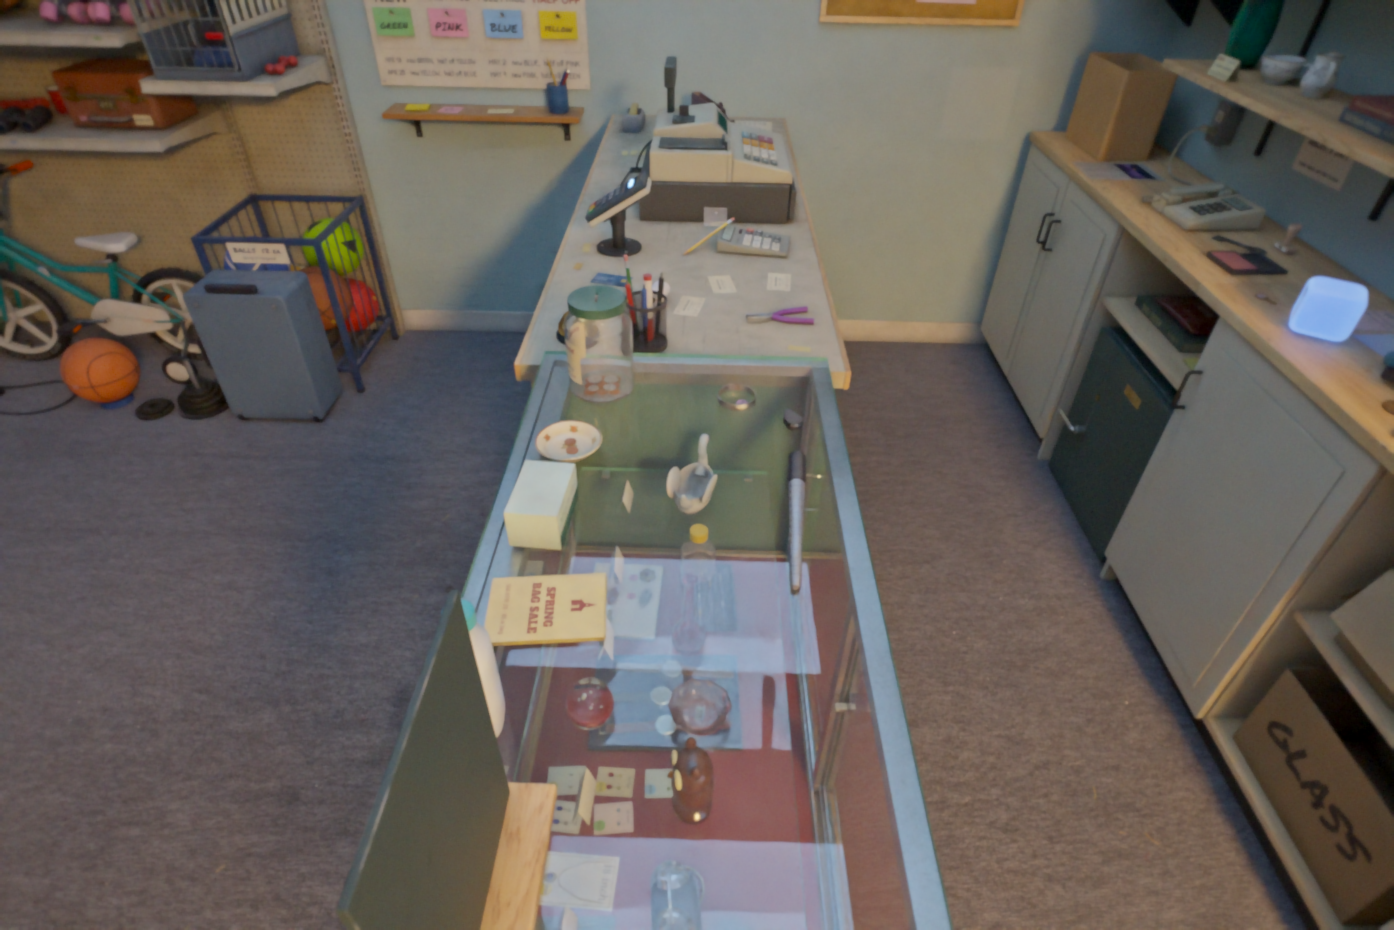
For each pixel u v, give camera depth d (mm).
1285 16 2138
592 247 1891
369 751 1836
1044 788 1788
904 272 3222
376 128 2911
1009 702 1968
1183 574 1882
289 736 1863
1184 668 1869
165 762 1806
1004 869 1643
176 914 1551
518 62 2748
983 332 3278
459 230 3152
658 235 1956
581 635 898
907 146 2908
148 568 2287
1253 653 1672
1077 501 2498
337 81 2799
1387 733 1367
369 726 1888
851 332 3389
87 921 1537
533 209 3091
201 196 3038
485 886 656
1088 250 2389
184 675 1995
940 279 3237
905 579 2297
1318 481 1479
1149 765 1837
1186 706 1958
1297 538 1530
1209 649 1780
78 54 2730
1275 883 1629
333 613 2163
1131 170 2482
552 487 1024
